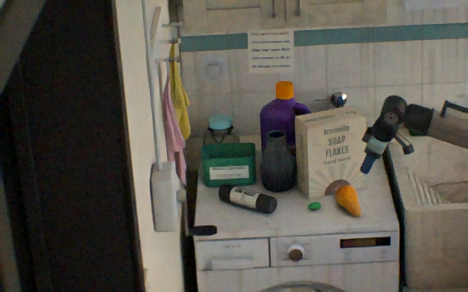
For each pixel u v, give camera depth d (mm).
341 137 3574
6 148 2230
